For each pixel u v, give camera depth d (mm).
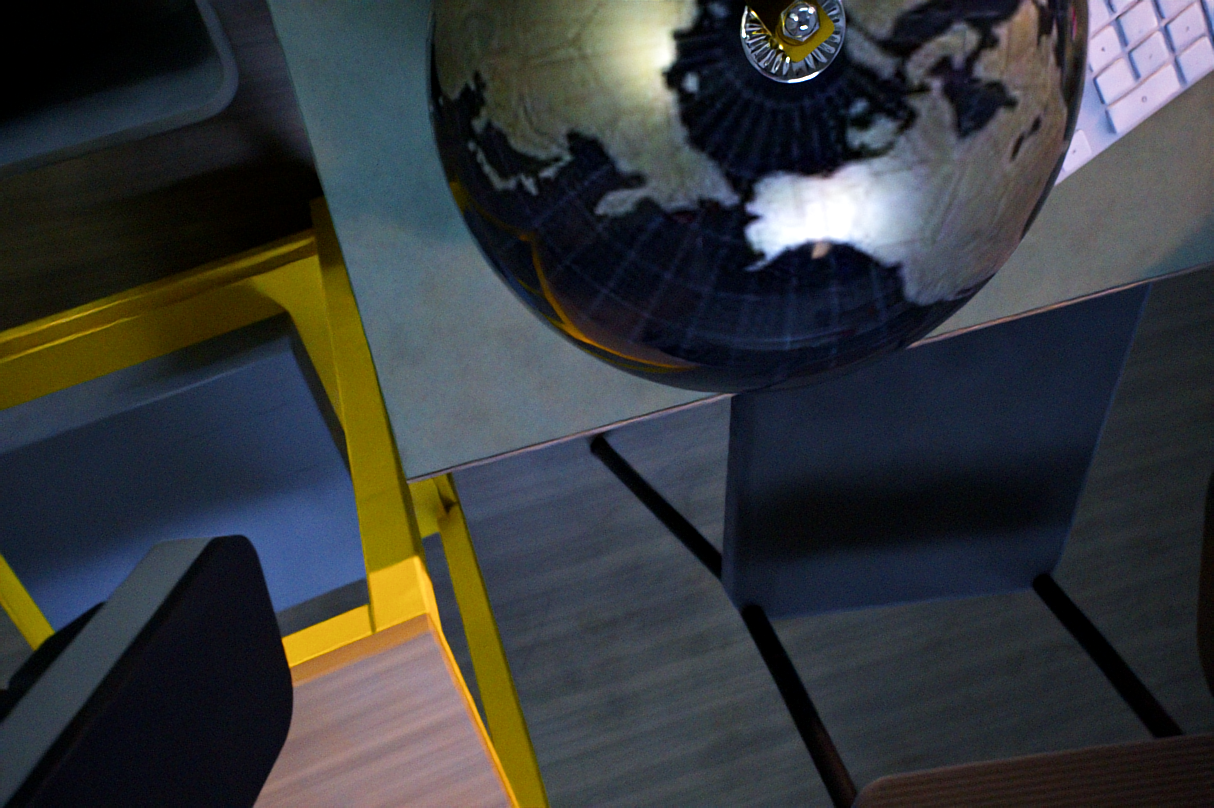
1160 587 1866
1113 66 570
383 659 574
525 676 1622
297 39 477
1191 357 1673
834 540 1065
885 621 1753
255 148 1218
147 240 1232
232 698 100
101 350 1118
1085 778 887
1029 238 612
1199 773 903
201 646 96
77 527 1083
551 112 297
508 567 1534
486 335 556
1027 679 1886
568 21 290
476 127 319
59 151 876
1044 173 323
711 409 1507
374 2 479
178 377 1075
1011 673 1870
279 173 1235
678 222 295
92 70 1037
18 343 1113
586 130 293
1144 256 636
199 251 1250
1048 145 317
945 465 1059
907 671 1811
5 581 1198
